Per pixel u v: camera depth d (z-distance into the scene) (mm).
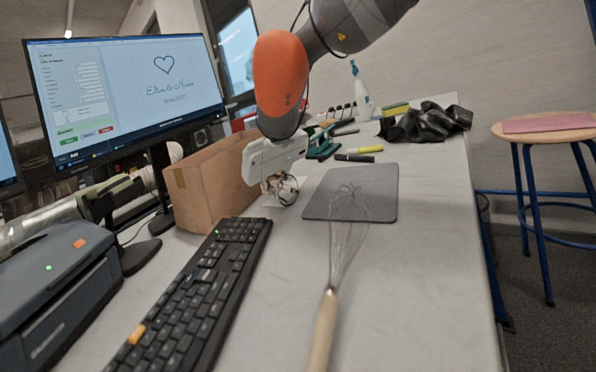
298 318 271
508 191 1202
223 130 3040
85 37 635
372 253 322
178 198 606
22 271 351
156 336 279
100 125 603
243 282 335
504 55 1152
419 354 201
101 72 638
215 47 3041
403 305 243
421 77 1411
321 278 313
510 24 1121
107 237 456
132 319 367
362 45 365
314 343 216
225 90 3047
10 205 1032
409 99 1475
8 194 412
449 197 373
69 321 359
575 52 1003
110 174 1149
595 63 972
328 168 666
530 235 1188
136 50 721
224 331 274
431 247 297
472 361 185
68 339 352
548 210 1136
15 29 4046
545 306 916
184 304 314
